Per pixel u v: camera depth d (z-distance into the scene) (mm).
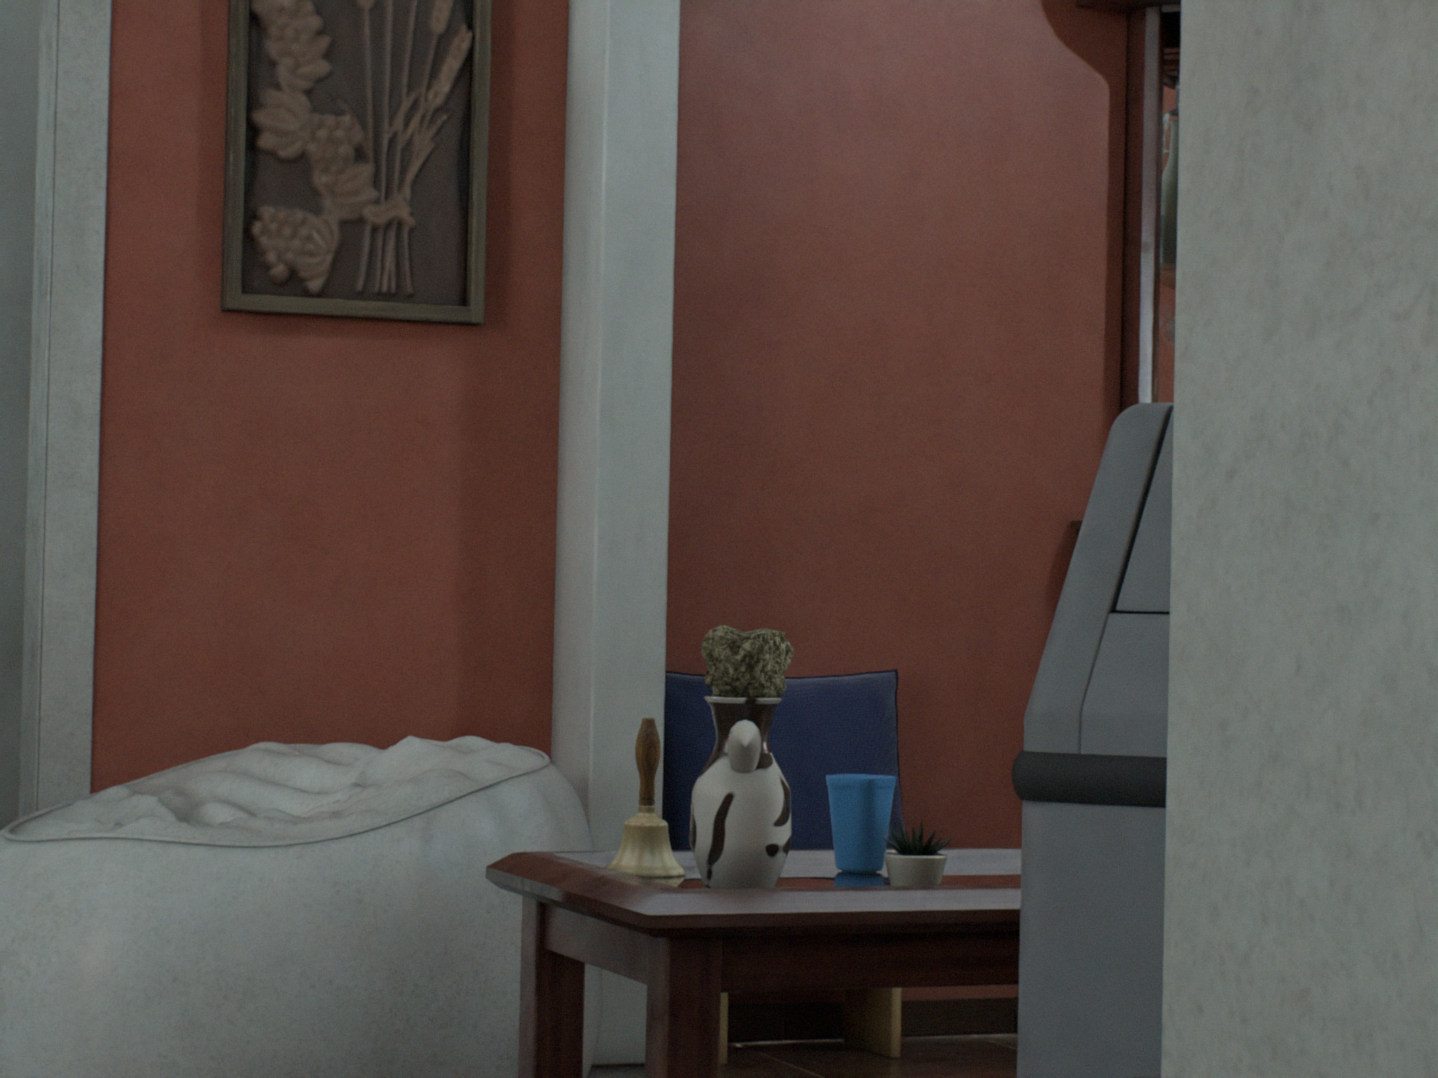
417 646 4796
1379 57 795
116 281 4633
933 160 5132
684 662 4958
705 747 4831
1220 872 858
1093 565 1899
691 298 4971
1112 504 1931
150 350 4650
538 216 4878
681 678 4891
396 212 4758
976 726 5147
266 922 3775
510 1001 3890
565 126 4896
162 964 3764
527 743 4860
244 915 3778
